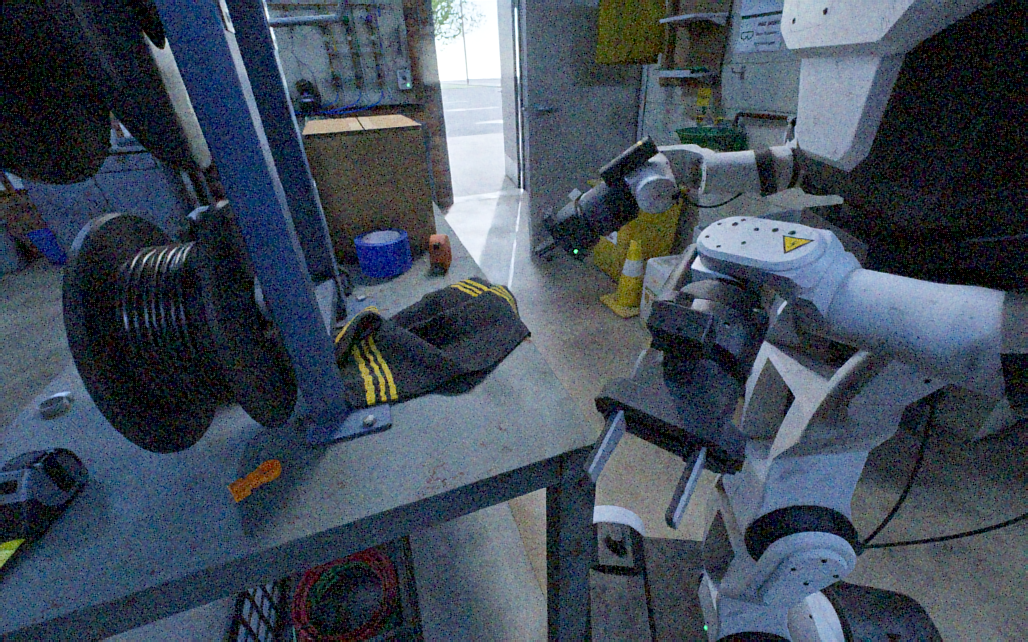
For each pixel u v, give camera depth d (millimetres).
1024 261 374
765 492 572
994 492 1344
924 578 1132
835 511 571
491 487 460
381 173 923
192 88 333
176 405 391
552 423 509
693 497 1370
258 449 492
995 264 378
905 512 1297
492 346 649
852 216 427
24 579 371
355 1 3504
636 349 2095
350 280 825
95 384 318
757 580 603
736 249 390
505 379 585
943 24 276
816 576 569
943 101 296
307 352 466
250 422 531
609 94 2753
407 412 536
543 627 903
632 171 717
